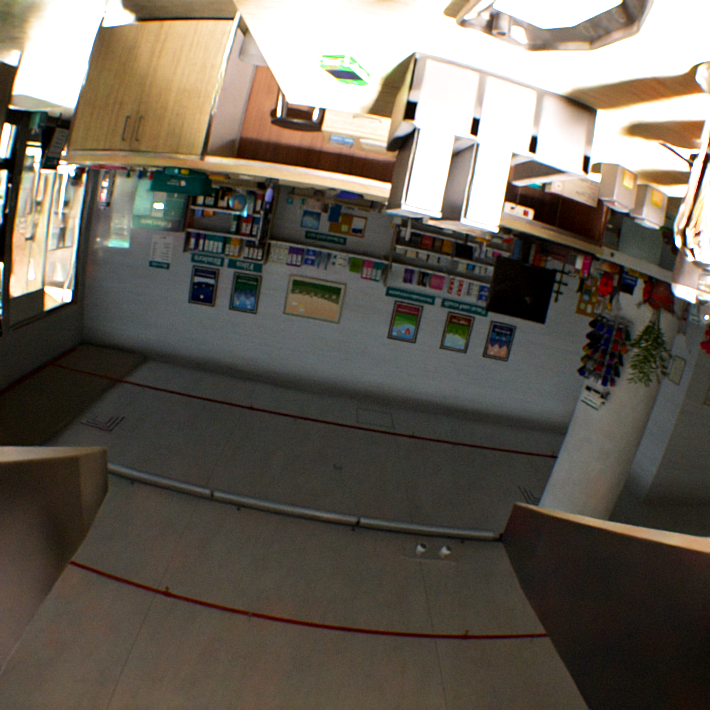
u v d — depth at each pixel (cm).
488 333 846.8
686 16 12.4
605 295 273.7
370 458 674.1
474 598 418.6
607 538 6.9
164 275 816.2
